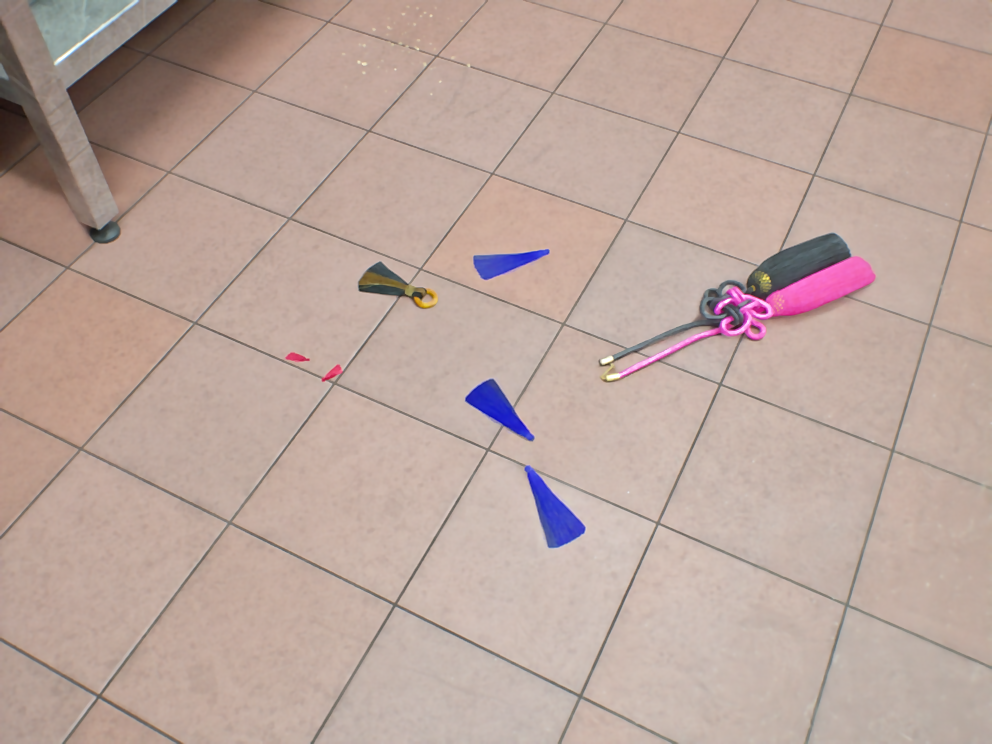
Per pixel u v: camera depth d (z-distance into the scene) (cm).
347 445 104.3
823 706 87.7
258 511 99.3
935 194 129.3
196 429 105.4
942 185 130.4
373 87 142.3
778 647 91.0
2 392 108.2
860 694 88.4
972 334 114.6
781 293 114.2
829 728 86.5
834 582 95.1
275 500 100.1
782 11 155.2
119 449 103.8
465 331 114.2
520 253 121.6
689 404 108.0
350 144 134.5
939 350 113.0
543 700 87.8
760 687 88.7
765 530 98.5
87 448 103.8
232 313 115.5
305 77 143.7
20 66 100.7
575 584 94.7
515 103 140.3
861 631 92.1
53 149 110.1
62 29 110.4
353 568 95.6
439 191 128.8
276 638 91.1
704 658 90.3
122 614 92.4
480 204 127.4
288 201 127.4
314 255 121.5
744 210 127.1
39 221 124.7
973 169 132.4
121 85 142.1
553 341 113.4
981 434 105.9
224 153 133.1
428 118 138.1
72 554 96.2
